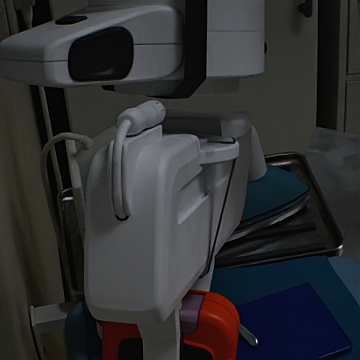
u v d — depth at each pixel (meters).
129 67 0.409
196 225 0.447
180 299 0.427
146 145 0.402
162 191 0.386
